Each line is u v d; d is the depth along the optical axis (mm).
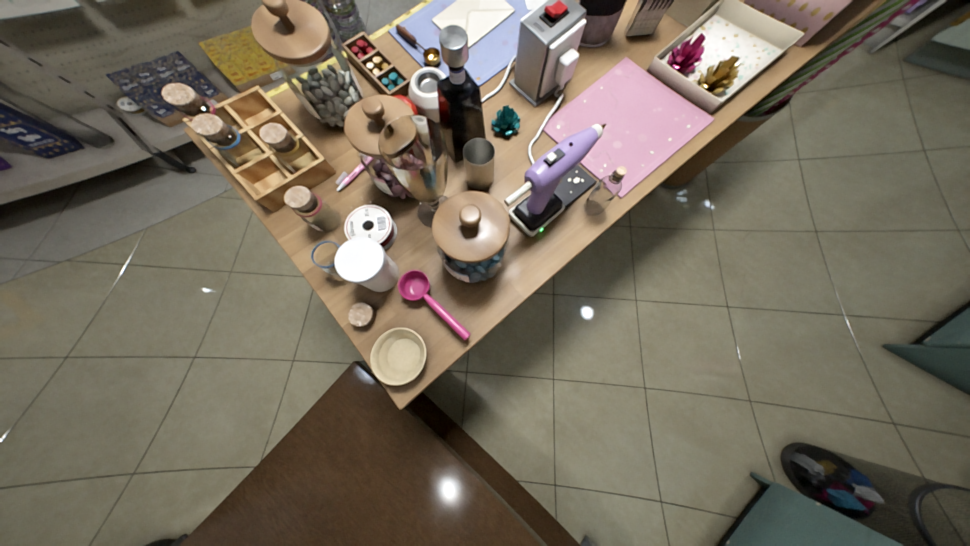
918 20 1738
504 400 1230
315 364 1280
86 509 1166
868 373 1268
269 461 788
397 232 476
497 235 338
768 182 1521
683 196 1509
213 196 1524
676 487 1145
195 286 1388
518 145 524
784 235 1438
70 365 1300
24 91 1345
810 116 1620
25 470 1206
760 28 565
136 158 1403
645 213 1484
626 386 1246
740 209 1482
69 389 1275
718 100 514
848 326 1319
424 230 476
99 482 1185
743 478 1157
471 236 338
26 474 1203
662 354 1282
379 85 539
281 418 1221
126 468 1193
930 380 1264
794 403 1231
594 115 537
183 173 1559
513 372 1263
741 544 1003
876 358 1283
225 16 1478
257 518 756
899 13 919
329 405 822
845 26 571
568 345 1295
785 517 990
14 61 1295
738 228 1453
